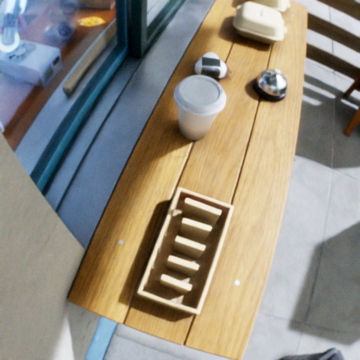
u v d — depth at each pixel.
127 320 0.504
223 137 0.677
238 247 0.577
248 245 0.580
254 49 0.821
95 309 0.507
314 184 1.761
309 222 1.655
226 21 0.871
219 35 0.834
